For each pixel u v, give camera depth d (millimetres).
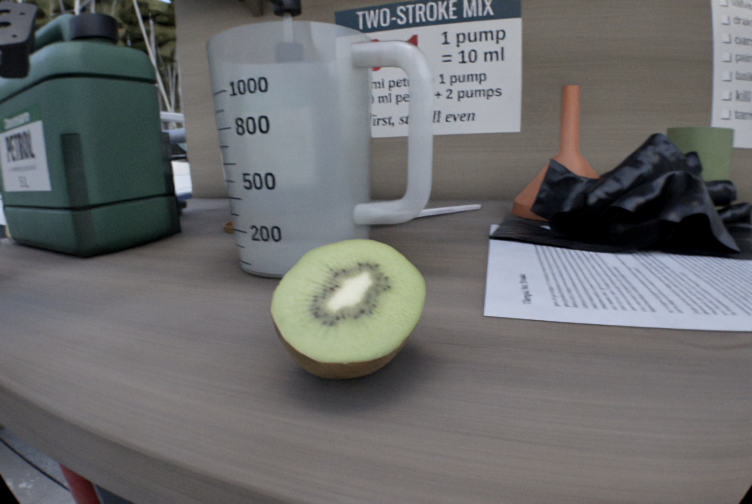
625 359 147
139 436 113
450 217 470
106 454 118
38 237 355
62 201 316
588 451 102
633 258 275
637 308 191
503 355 156
